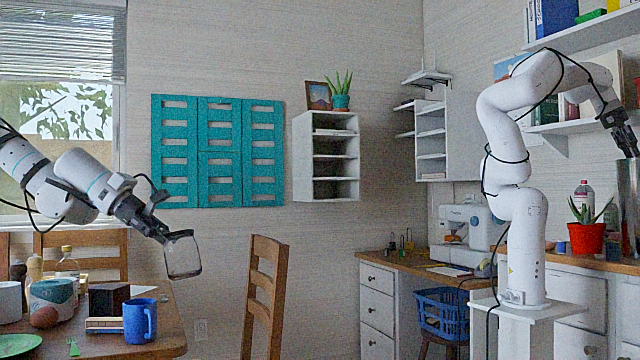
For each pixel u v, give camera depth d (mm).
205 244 2331
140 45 2228
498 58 2252
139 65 2225
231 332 2372
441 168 2496
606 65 1566
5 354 960
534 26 1766
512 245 1171
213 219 2349
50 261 1986
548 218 1977
